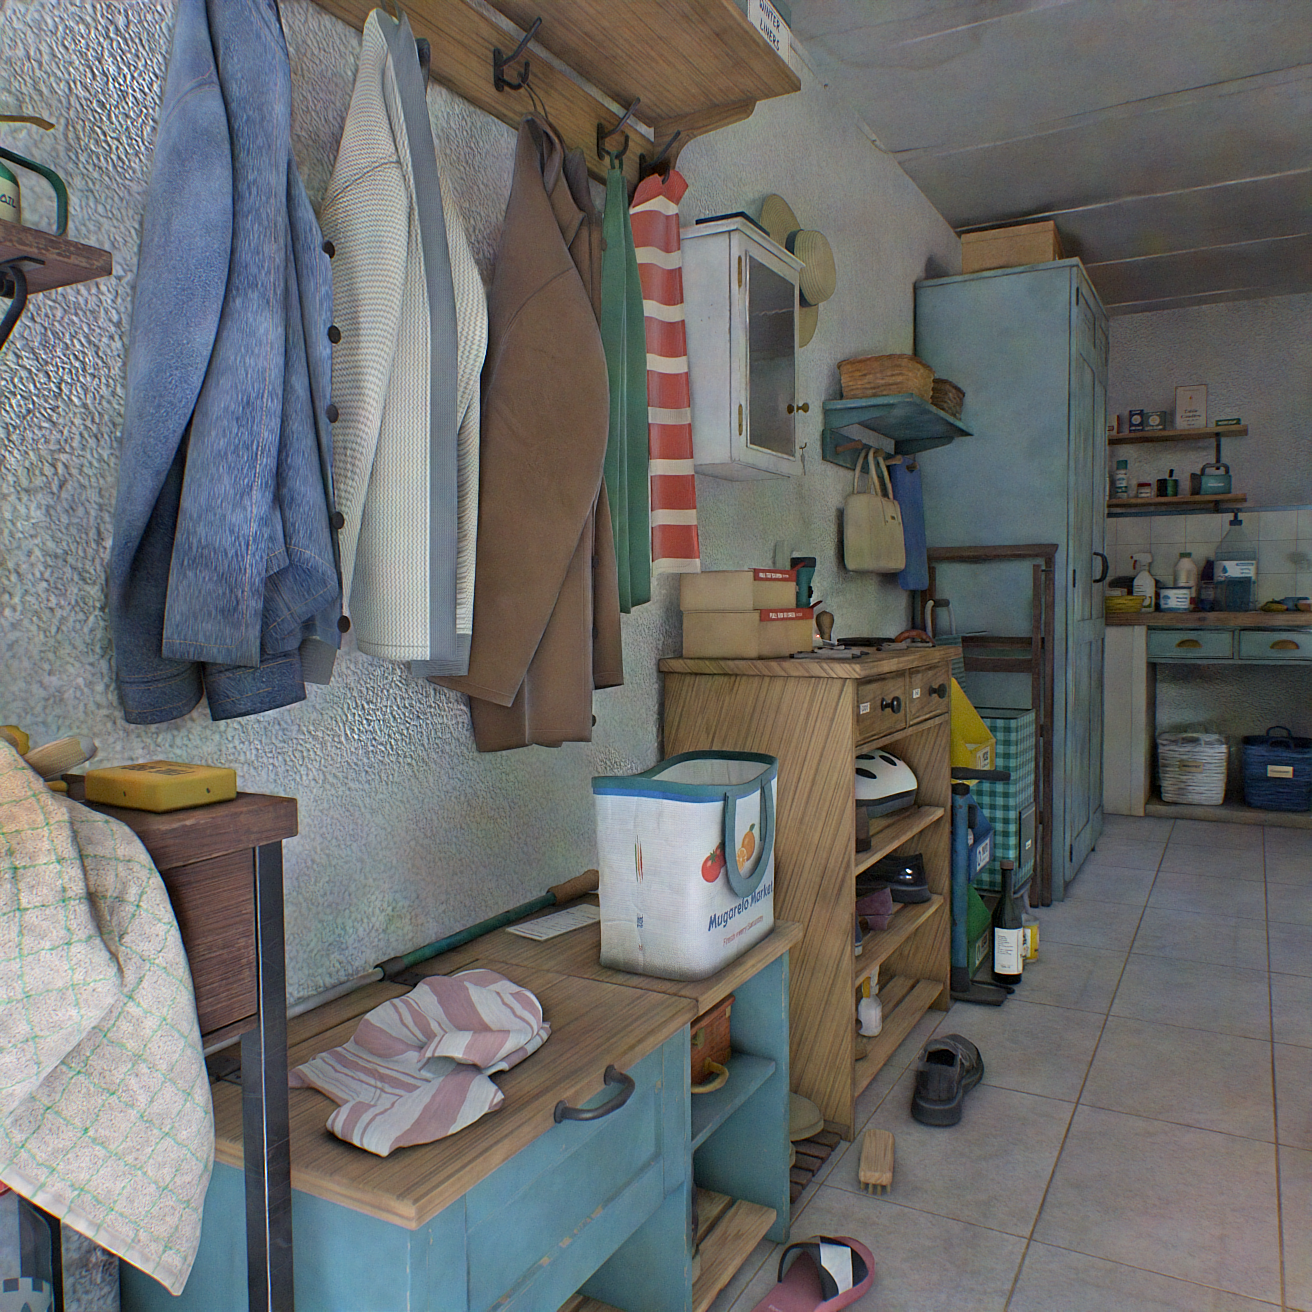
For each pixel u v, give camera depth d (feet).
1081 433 11.416
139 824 2.431
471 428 4.432
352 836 4.542
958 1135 6.403
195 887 2.542
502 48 5.196
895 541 9.875
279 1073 2.765
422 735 4.913
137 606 3.412
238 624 3.290
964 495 11.577
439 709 5.014
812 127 9.040
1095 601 12.526
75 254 2.907
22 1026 2.016
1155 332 17.067
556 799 5.876
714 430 6.705
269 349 3.363
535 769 5.701
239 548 3.284
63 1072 2.181
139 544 3.441
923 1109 6.557
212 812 2.565
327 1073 3.600
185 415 3.269
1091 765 12.465
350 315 3.989
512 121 5.305
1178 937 10.094
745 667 6.455
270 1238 2.749
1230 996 8.594
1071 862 11.249
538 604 4.803
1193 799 15.676
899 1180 5.912
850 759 6.209
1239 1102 6.791
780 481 8.568
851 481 10.068
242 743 4.035
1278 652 14.720
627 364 6.099
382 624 4.132
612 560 5.271
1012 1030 7.954
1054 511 11.147
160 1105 2.284
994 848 9.991
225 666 3.673
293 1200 3.130
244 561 3.283
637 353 6.110
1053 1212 5.594
